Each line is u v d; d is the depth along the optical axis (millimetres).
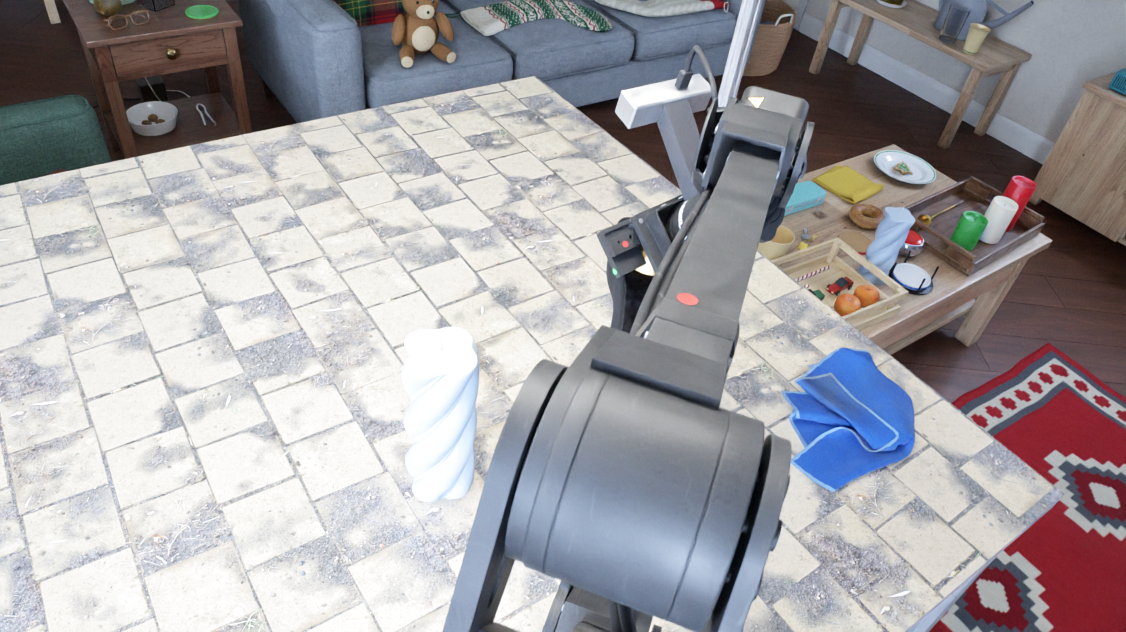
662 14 3229
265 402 932
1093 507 2114
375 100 2627
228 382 948
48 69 3235
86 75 3231
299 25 2467
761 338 1119
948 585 851
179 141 2653
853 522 900
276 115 3156
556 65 2967
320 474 867
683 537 216
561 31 3021
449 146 1408
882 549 877
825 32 3935
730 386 1041
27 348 950
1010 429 2301
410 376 731
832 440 987
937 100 3949
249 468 861
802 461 957
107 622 718
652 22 3211
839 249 2141
